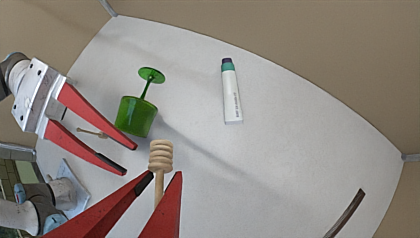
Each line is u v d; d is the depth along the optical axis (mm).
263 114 347
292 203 281
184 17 392
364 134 285
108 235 307
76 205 328
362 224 207
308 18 198
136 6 432
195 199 316
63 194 298
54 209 199
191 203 315
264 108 350
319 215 256
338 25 167
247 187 309
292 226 262
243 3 251
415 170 144
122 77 436
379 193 221
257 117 347
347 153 285
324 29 195
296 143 317
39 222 129
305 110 333
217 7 297
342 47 197
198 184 325
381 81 174
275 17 242
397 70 125
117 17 548
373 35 127
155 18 465
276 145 324
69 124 429
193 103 378
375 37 126
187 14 372
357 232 203
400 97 150
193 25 412
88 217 52
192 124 364
